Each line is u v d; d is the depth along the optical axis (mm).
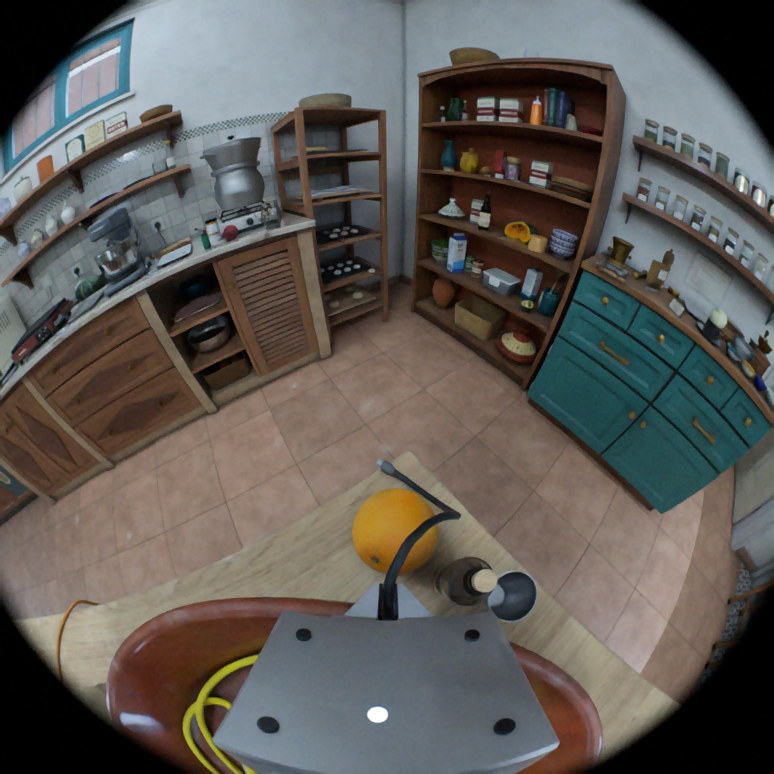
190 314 1047
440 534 224
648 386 689
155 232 1003
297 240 1113
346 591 184
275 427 1289
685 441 557
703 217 386
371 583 190
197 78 555
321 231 1595
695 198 378
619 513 829
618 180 671
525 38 451
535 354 1435
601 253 902
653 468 720
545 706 50
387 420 1325
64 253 616
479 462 1134
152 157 727
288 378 1550
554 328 1108
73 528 613
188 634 89
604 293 741
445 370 1583
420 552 162
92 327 654
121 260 670
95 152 403
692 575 397
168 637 78
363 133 1371
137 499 891
